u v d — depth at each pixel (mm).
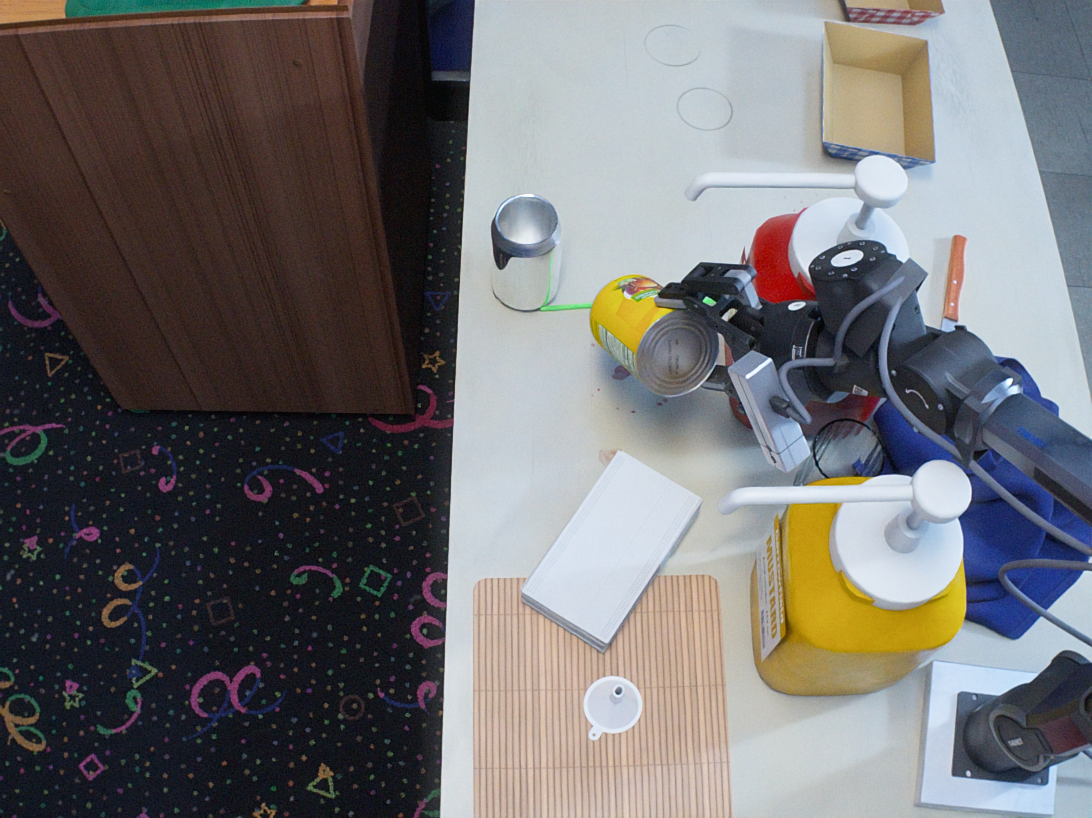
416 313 2159
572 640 1025
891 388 752
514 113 1279
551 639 1026
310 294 1786
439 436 2205
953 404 743
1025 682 995
